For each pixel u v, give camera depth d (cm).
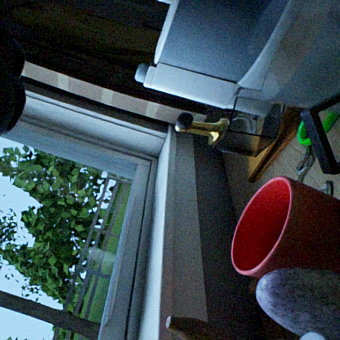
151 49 122.2
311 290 26.8
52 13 139.2
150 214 75.8
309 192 32.8
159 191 75.0
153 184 86.7
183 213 65.8
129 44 121.7
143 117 105.8
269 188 38.3
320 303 26.6
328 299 26.5
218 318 48.6
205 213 69.9
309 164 49.2
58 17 139.0
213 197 75.9
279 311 28.0
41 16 124.9
